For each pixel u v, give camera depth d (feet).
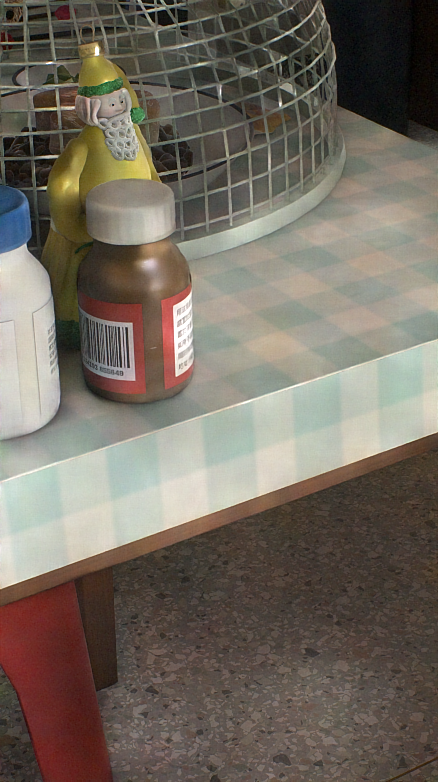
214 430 2.663
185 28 10.209
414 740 5.620
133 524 2.636
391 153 3.677
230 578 6.487
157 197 2.566
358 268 3.131
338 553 6.626
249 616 6.263
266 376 2.752
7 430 2.559
